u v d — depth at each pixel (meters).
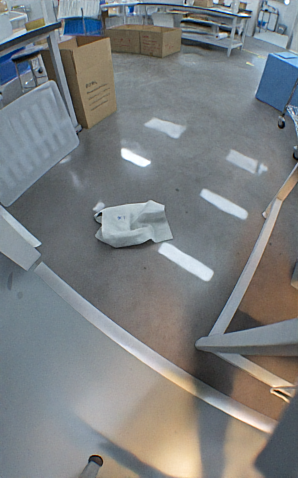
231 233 1.029
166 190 1.152
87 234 1.026
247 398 0.676
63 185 1.178
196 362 0.758
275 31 5.559
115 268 0.946
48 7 5.553
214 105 1.626
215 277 0.925
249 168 1.250
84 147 1.337
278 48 3.455
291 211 1.099
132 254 0.978
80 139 1.382
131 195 1.136
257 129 1.475
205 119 1.504
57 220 1.065
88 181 1.188
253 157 1.304
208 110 1.576
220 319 0.680
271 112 1.640
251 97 1.764
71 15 2.317
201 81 1.886
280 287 0.894
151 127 1.436
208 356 0.768
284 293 0.880
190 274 0.932
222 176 1.209
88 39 1.108
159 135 1.389
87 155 1.297
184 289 0.901
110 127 1.442
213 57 2.393
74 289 0.898
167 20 2.565
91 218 1.069
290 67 1.281
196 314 0.850
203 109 1.581
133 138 1.373
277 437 0.052
